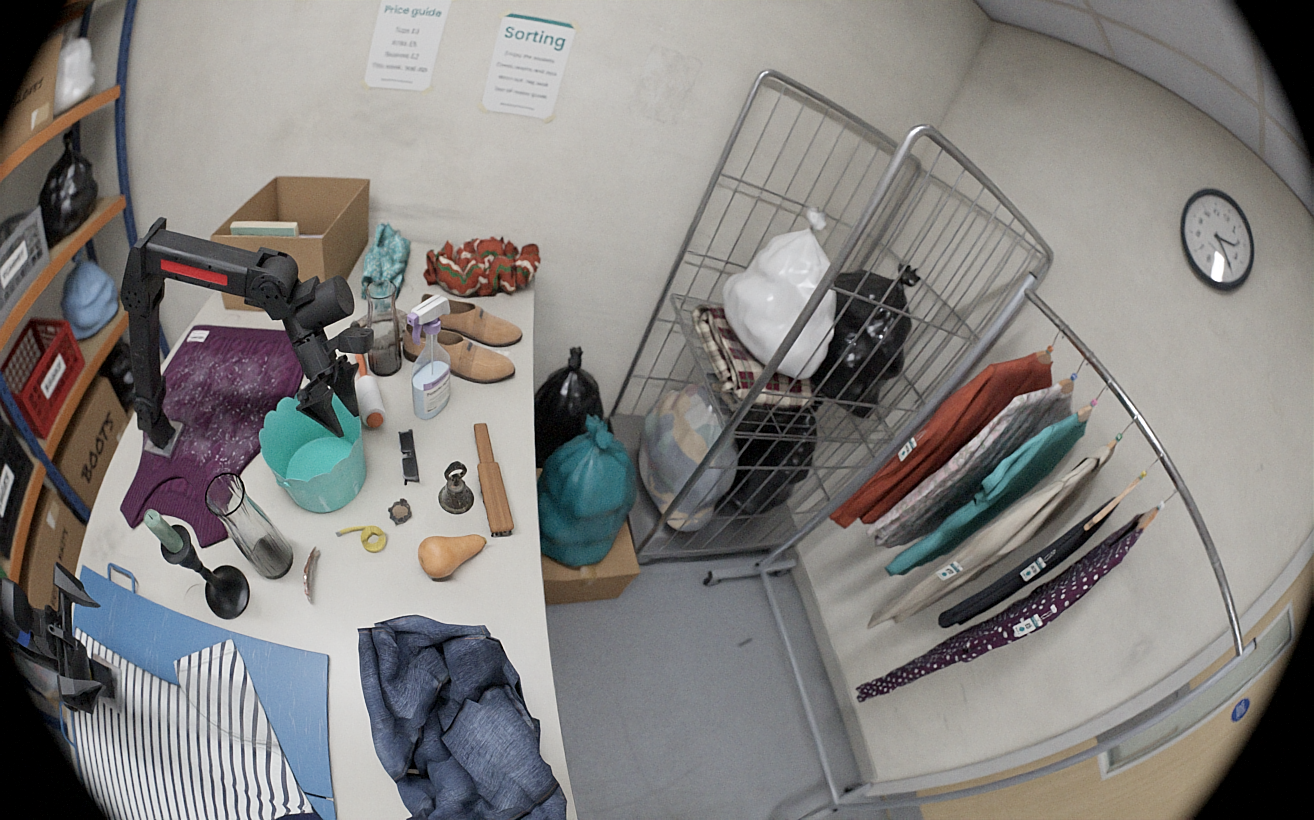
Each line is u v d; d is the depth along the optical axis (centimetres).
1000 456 77.4
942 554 103.0
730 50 102.0
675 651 141.8
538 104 104.8
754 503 172.8
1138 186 55.6
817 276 105.9
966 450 71.7
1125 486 62.1
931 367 132.8
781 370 114.9
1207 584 28.1
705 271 158.7
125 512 32.6
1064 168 79.5
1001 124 99.1
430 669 44.9
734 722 125.1
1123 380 66.5
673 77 106.3
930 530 104.5
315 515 56.6
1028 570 58.5
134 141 52.9
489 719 39.1
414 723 37.4
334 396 62.7
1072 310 82.8
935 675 104.1
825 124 122.8
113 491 33.1
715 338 132.3
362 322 89.9
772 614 165.4
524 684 52.1
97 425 60.9
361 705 39.6
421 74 89.0
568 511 115.0
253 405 62.1
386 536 60.3
